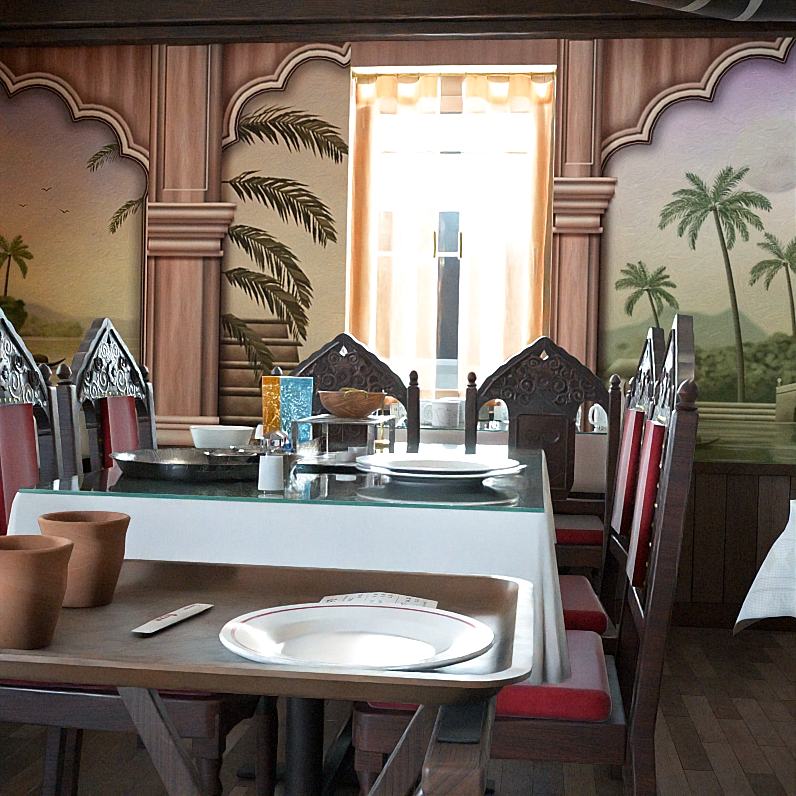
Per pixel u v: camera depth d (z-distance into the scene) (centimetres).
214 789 171.2
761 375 408.8
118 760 262.7
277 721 223.9
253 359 431.5
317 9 412.0
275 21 416.1
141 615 89.2
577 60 413.7
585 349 416.2
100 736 279.2
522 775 259.2
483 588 97.6
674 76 409.7
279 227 428.9
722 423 410.9
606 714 163.6
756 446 409.7
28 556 75.9
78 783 247.7
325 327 427.8
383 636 81.8
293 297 429.0
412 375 320.3
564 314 416.8
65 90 437.7
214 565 100.9
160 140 433.6
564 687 165.7
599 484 337.4
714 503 411.9
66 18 423.6
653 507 174.1
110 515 96.0
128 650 78.3
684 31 400.6
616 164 413.0
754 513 410.3
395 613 85.1
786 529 158.0
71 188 438.5
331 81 425.0
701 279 410.5
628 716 201.3
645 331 413.4
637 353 414.0
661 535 160.0
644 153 411.7
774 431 408.8
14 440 194.4
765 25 396.8
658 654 160.5
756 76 406.1
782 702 320.9
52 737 215.7
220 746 170.8
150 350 436.3
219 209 431.5
